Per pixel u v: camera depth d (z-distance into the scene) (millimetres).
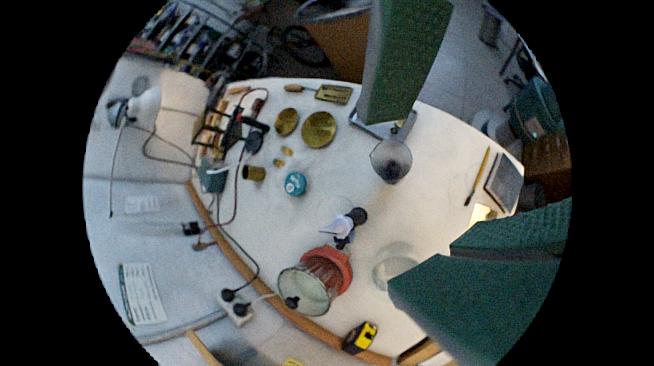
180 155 638
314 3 425
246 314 276
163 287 181
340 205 340
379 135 290
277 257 412
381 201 305
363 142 323
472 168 222
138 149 346
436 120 256
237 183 499
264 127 417
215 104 640
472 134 219
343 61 726
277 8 782
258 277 446
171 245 329
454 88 862
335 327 329
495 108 670
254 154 458
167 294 174
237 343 191
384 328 273
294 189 357
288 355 220
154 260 222
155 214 368
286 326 320
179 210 511
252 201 459
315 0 427
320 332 320
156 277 184
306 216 374
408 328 246
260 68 1621
